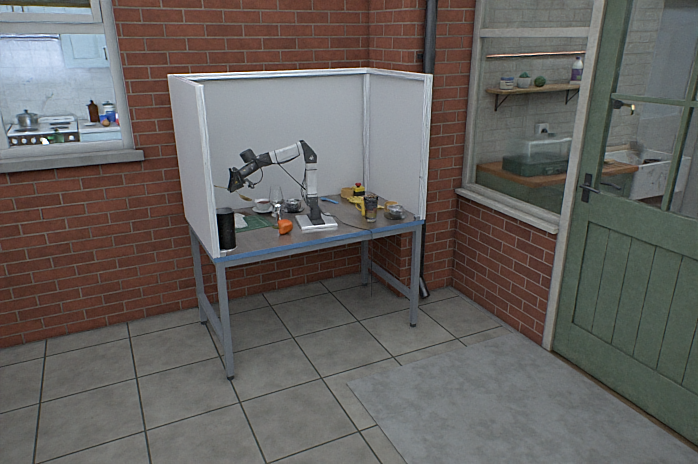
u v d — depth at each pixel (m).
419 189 3.055
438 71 3.278
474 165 3.563
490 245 3.413
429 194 3.550
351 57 3.533
